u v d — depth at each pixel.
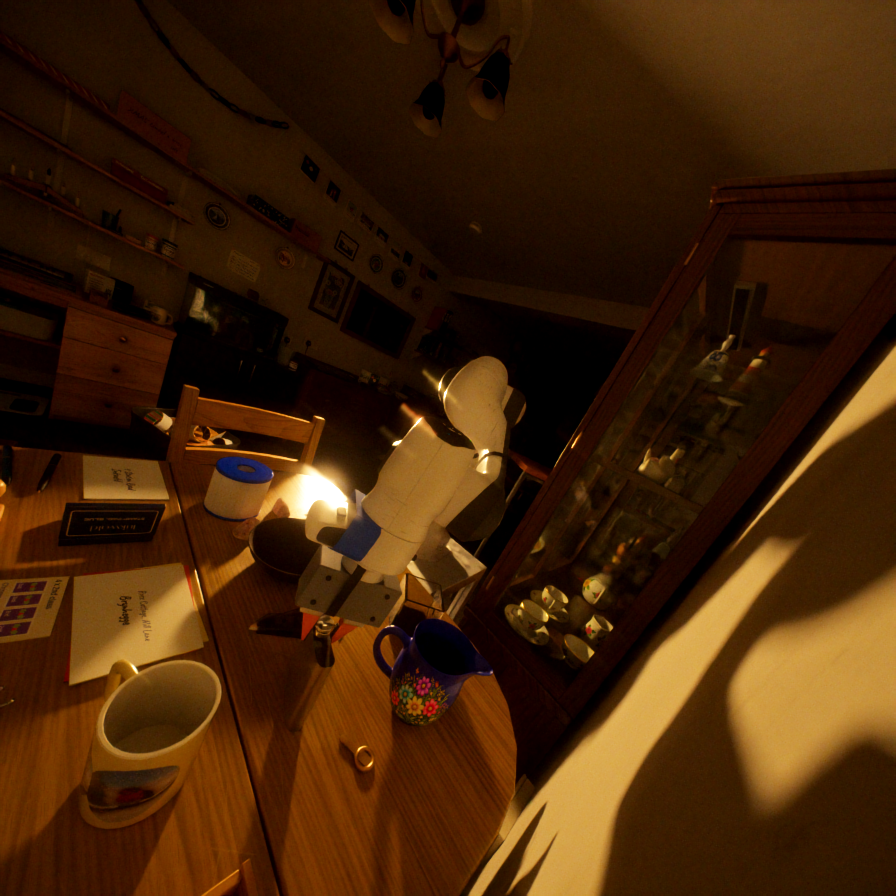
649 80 1.063
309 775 0.346
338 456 3.408
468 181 2.003
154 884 0.246
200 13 1.717
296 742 0.367
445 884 0.317
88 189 1.873
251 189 2.313
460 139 1.702
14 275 1.534
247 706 0.378
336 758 0.371
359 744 0.394
